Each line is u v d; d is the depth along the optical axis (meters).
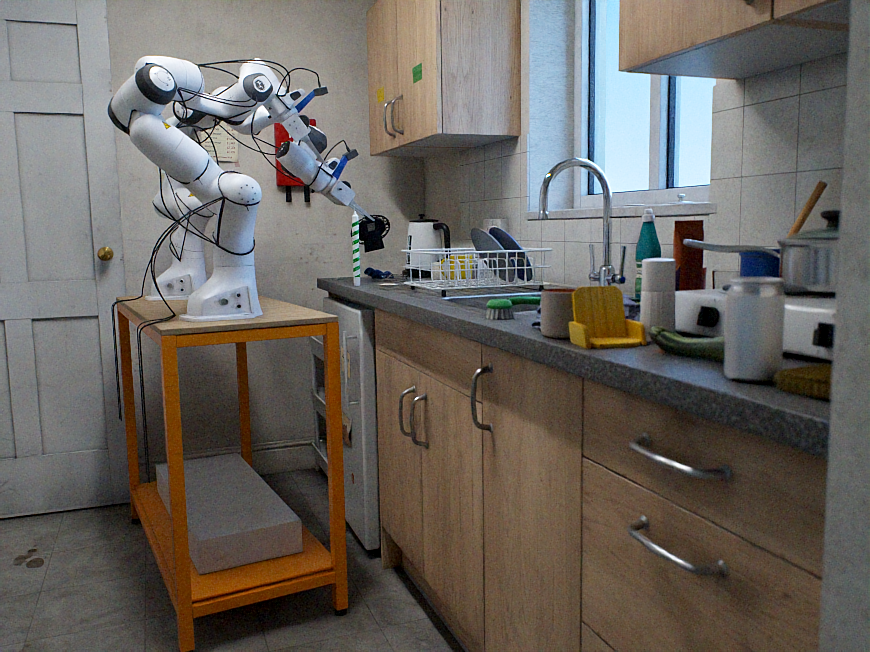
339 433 2.092
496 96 2.552
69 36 2.819
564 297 1.264
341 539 2.128
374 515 2.496
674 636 1.037
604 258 1.972
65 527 2.837
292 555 2.214
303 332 2.014
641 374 1.006
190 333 1.874
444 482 1.854
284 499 3.092
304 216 3.358
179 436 1.886
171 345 1.854
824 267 1.142
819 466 0.791
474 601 1.716
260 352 3.355
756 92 1.586
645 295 1.240
